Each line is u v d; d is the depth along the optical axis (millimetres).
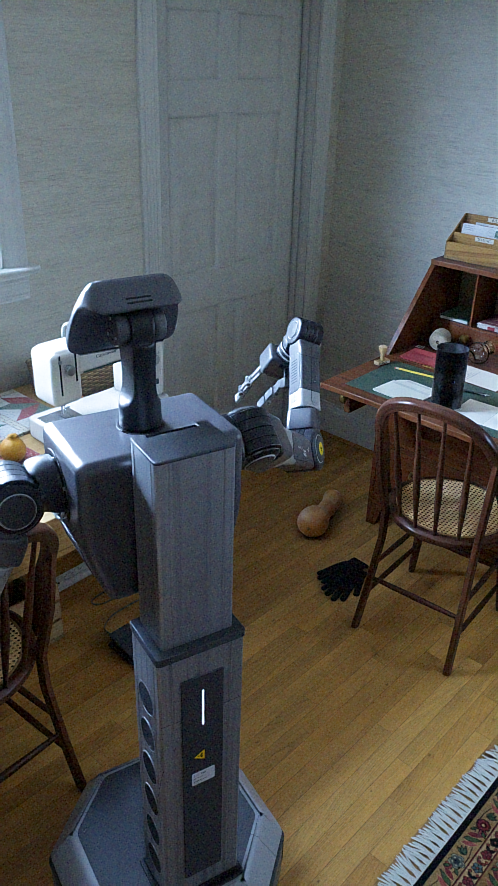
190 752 1328
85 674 2404
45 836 1903
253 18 2894
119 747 2155
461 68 2866
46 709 1958
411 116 3070
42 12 2189
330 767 2113
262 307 3495
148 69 2504
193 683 1258
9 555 1201
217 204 3075
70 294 2593
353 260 3495
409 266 3301
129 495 1186
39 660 1860
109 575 1231
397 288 3380
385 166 3225
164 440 1118
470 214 2936
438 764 2129
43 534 1583
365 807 2002
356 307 3569
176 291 1187
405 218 3239
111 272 2689
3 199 2286
